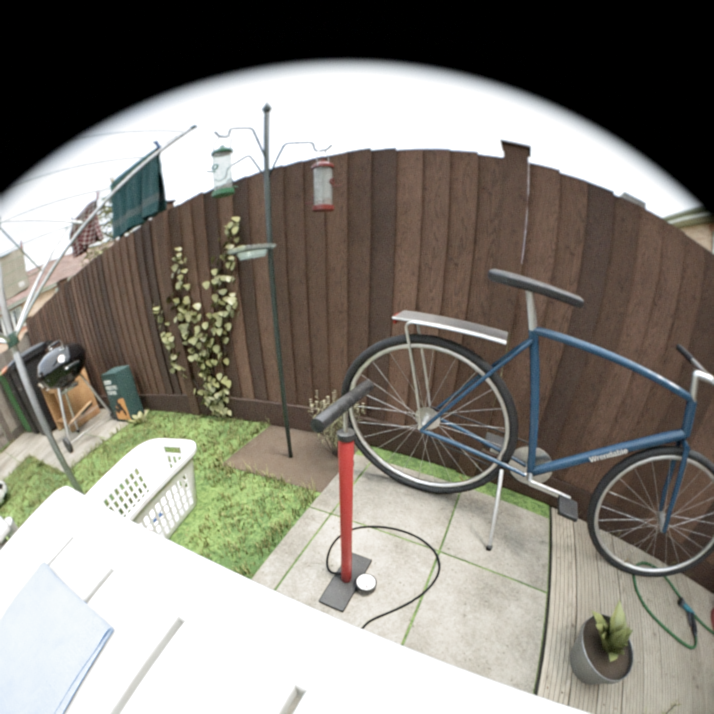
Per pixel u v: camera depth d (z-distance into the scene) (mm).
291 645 173
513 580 1081
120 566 207
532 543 1190
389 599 1036
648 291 427
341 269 940
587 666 742
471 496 1359
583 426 995
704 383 502
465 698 153
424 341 809
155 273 1125
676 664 799
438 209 596
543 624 965
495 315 847
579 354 798
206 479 1456
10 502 1532
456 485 1257
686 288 291
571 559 1138
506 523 1258
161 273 1103
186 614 184
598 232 373
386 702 153
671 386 465
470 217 577
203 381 1709
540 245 551
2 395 1986
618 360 531
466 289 829
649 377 500
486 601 1026
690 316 364
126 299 1314
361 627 965
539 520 1276
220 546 1184
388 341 862
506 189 407
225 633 176
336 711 151
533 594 1038
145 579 200
